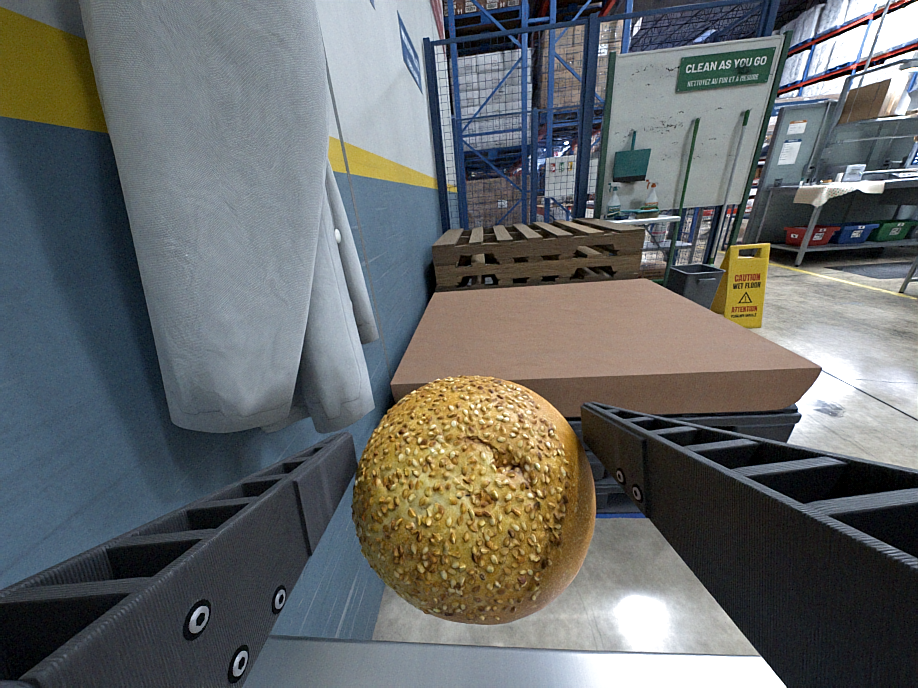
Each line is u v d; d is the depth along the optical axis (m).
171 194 0.264
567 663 0.256
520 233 2.133
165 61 0.244
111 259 0.305
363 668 0.264
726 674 0.241
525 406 0.095
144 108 0.244
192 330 0.294
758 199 4.167
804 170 3.975
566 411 0.961
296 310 0.347
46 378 0.254
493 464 0.082
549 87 4.438
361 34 1.029
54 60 0.266
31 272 0.248
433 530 0.075
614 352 1.021
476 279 2.033
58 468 0.259
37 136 0.254
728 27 2.410
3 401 0.230
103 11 0.225
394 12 1.490
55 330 0.261
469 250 1.846
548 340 1.143
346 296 0.421
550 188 4.861
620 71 2.186
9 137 0.238
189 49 0.250
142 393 0.327
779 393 0.879
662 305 1.369
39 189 0.255
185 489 0.368
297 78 0.293
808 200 3.552
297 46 0.288
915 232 3.722
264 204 0.305
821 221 4.229
